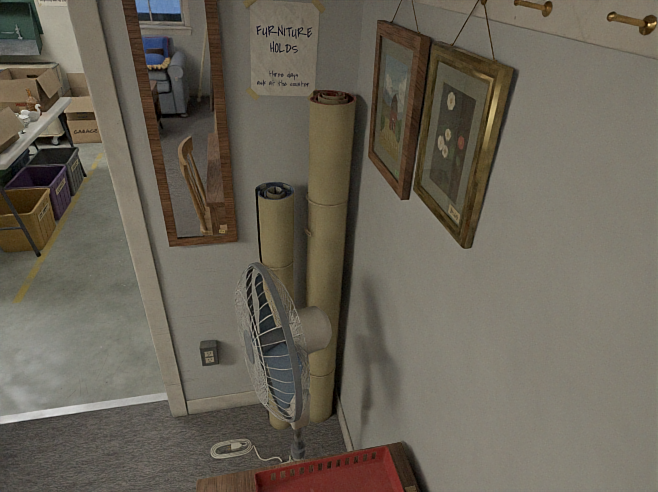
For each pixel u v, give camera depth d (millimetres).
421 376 1064
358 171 1451
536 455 651
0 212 3126
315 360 1834
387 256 1236
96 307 2668
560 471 602
